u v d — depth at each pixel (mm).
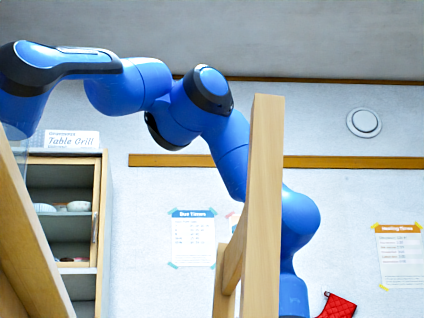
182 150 3025
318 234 2919
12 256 727
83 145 2658
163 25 2892
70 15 2808
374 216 2989
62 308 887
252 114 707
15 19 2811
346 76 3280
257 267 618
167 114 1408
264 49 3068
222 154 1430
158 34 2940
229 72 3202
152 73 1348
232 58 3112
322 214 2964
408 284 2862
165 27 2904
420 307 2824
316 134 3145
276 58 3130
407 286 2857
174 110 1393
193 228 2862
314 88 3261
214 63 3137
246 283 610
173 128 1417
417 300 2836
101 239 2459
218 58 3107
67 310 906
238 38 2992
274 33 2976
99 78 1215
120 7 2783
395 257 2911
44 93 1111
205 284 2760
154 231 2837
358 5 2850
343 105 3236
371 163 3099
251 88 3219
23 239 690
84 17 2823
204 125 1419
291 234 1322
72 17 2819
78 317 2623
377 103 3265
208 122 1414
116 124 3046
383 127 3206
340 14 2893
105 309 2530
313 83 3274
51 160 2606
